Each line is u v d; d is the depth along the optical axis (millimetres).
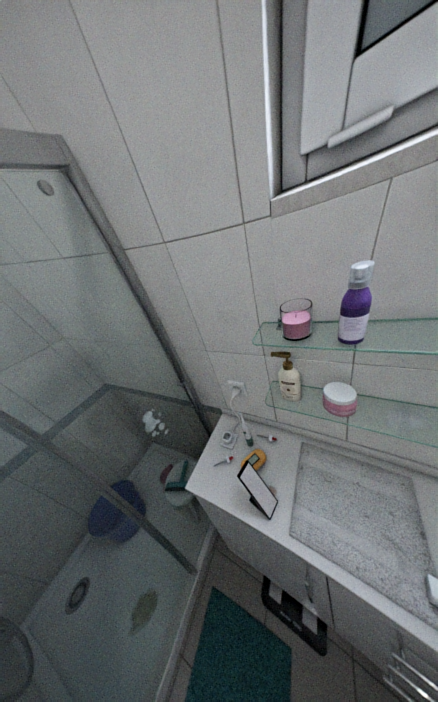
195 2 398
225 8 387
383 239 444
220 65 414
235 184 487
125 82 485
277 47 429
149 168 548
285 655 1152
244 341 751
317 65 417
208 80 429
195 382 1078
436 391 591
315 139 455
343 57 405
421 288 469
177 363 999
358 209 433
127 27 446
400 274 467
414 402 634
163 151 516
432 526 689
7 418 545
